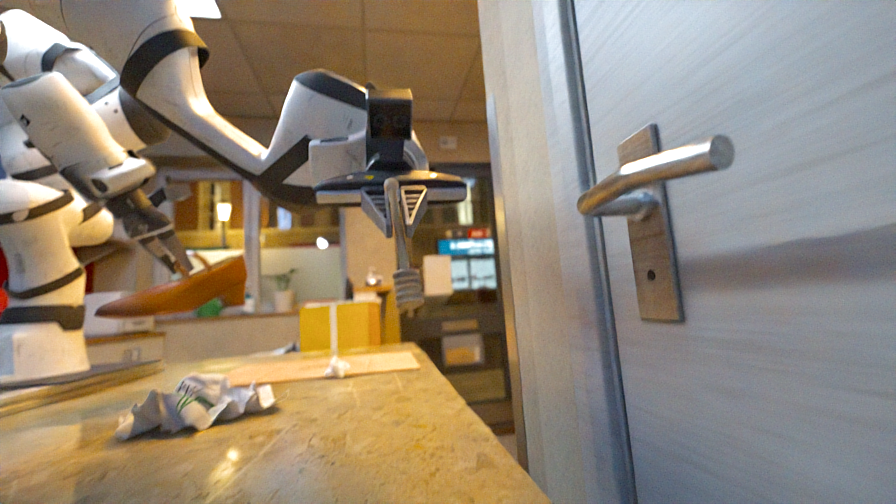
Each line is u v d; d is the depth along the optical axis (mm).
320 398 554
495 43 617
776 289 207
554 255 449
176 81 436
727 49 229
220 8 1848
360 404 503
